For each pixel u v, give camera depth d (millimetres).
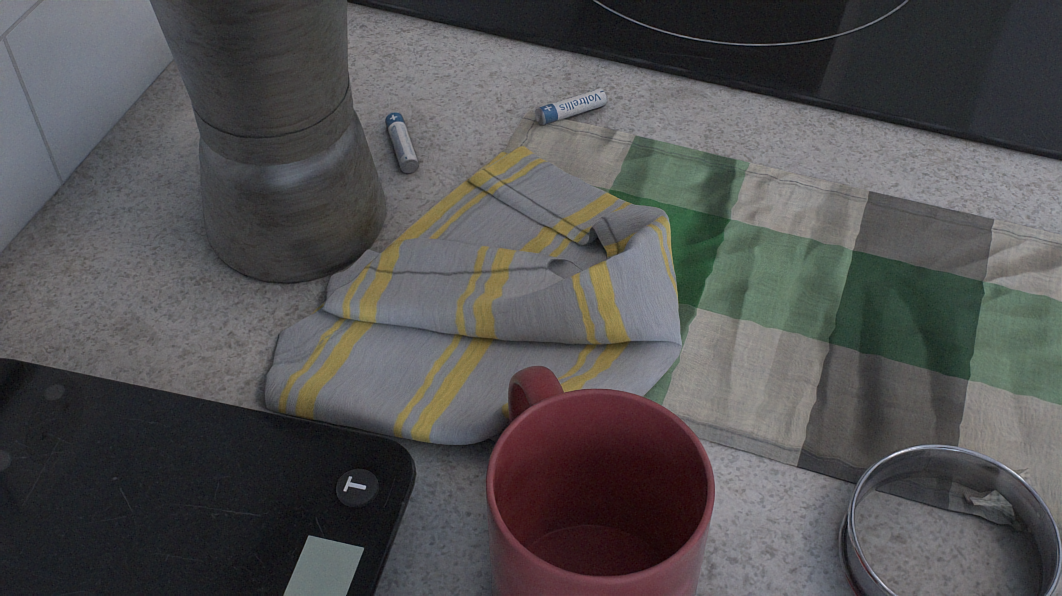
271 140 564
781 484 545
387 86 728
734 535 528
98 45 672
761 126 703
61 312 613
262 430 536
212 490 516
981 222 650
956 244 639
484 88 727
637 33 752
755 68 729
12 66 610
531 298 573
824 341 597
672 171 677
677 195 664
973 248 637
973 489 540
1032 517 516
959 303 613
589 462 492
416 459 554
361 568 491
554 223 645
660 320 583
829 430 562
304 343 589
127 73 704
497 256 615
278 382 569
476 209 654
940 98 710
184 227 652
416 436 548
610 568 513
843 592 510
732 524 531
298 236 603
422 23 769
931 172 677
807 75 724
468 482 546
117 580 488
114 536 501
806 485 544
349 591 485
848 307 611
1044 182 672
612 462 491
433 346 584
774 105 716
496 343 586
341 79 570
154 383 583
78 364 591
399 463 524
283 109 551
